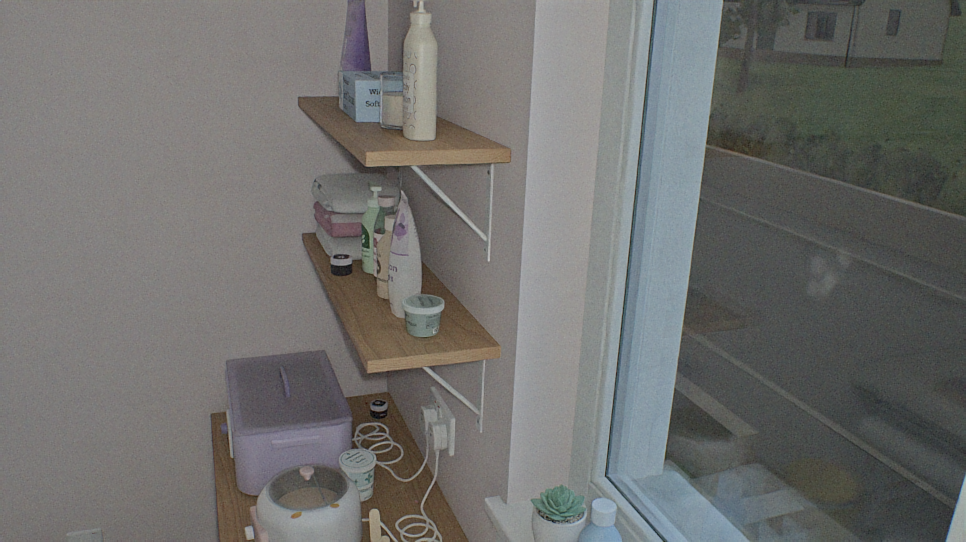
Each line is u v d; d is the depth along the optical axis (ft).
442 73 4.711
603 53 3.560
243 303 6.210
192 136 5.683
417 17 3.733
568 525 3.695
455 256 4.735
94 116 5.414
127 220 5.711
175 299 6.015
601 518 3.296
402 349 4.011
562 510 3.729
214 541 6.791
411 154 3.608
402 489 5.413
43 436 5.992
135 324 5.969
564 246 3.812
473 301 4.478
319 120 4.767
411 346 4.052
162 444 6.348
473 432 4.659
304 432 5.185
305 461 5.256
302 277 6.309
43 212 5.495
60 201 5.511
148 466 6.366
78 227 5.608
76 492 6.225
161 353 6.110
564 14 3.437
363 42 5.177
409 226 4.252
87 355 5.917
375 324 4.318
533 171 3.628
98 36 5.264
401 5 5.492
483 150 3.722
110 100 5.418
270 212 6.055
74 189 5.519
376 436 6.081
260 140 5.858
